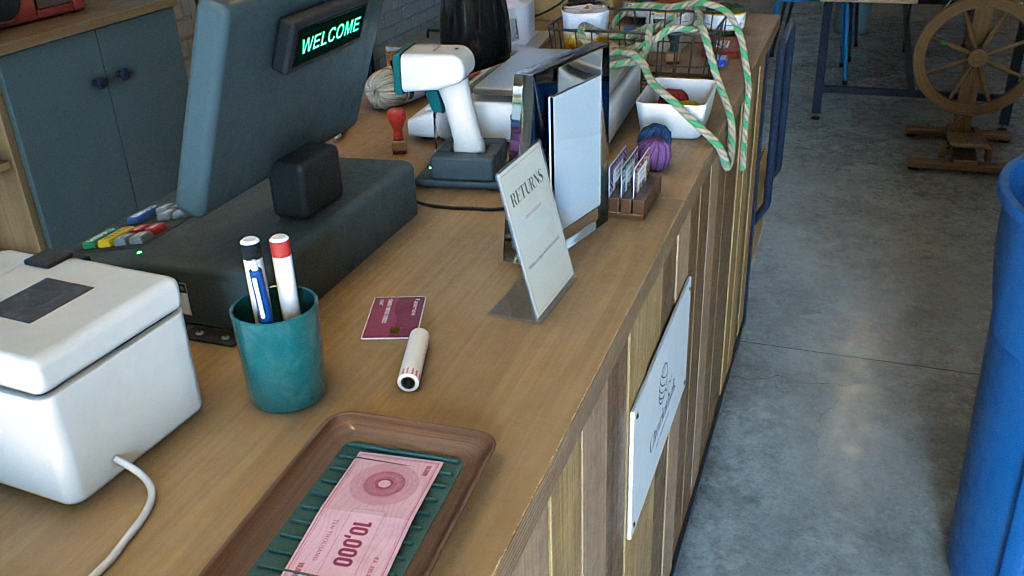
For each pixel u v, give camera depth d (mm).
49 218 2392
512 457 713
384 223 1074
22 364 619
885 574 1798
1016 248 1430
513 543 636
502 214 1145
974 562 1672
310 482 684
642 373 1157
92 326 660
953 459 2102
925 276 2908
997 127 4181
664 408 1327
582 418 783
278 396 764
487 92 1348
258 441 743
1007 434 1527
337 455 713
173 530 653
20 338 645
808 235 3215
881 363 2470
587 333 877
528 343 865
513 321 903
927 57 5348
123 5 2602
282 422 765
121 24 2542
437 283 983
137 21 2597
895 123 4286
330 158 991
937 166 3699
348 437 731
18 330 655
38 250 2405
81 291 706
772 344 2577
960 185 3576
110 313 676
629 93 1449
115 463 695
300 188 952
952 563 1770
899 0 3992
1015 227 1431
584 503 937
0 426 660
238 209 1017
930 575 1791
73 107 2421
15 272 742
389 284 985
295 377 760
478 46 1662
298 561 608
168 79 2744
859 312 2719
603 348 852
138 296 698
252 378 763
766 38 1950
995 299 1512
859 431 2208
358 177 1084
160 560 626
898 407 2289
